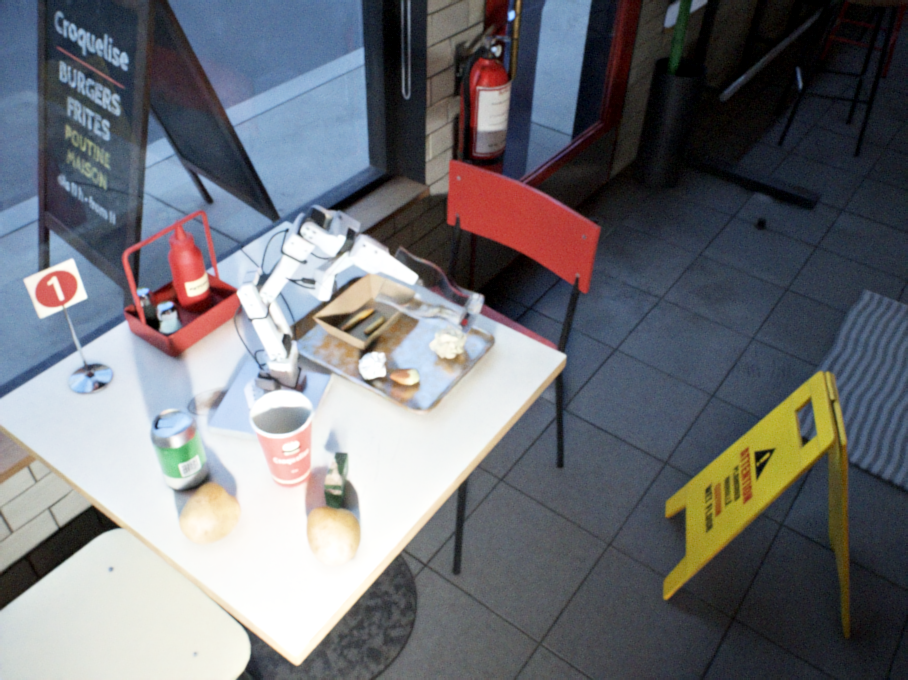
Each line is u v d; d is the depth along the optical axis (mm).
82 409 1308
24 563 1574
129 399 1327
